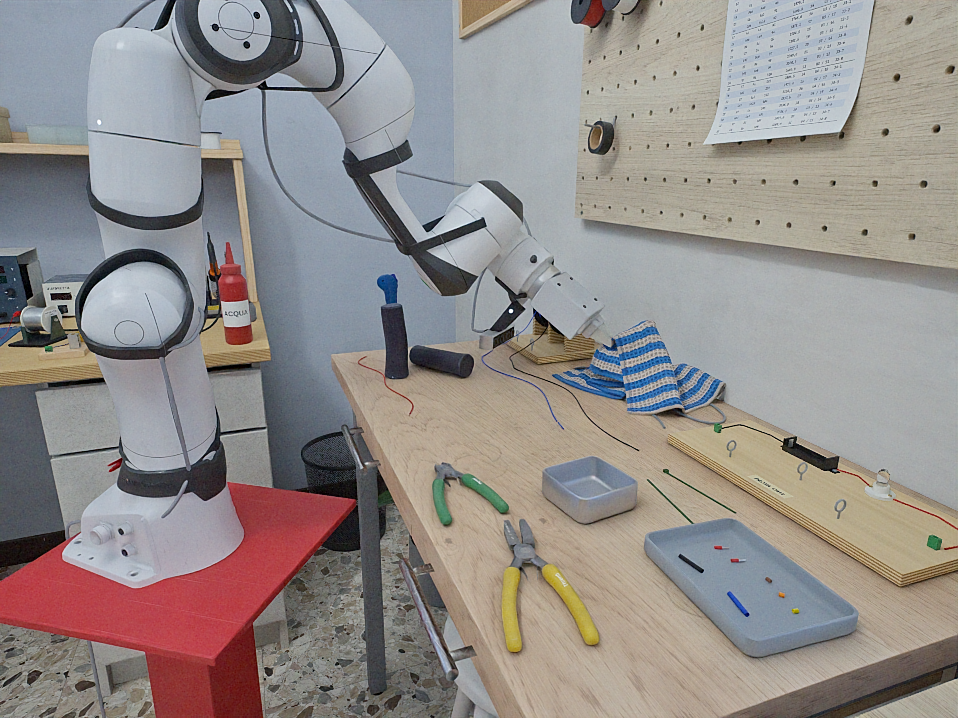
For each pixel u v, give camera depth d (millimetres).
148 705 1339
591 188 1171
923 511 611
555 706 405
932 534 556
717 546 565
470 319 1956
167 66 669
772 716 419
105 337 646
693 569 537
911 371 673
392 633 1532
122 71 650
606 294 1208
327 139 1796
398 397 943
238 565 818
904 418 685
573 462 674
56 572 809
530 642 458
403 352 1017
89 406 1170
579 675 429
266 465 1324
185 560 800
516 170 1529
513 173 1547
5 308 1392
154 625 714
